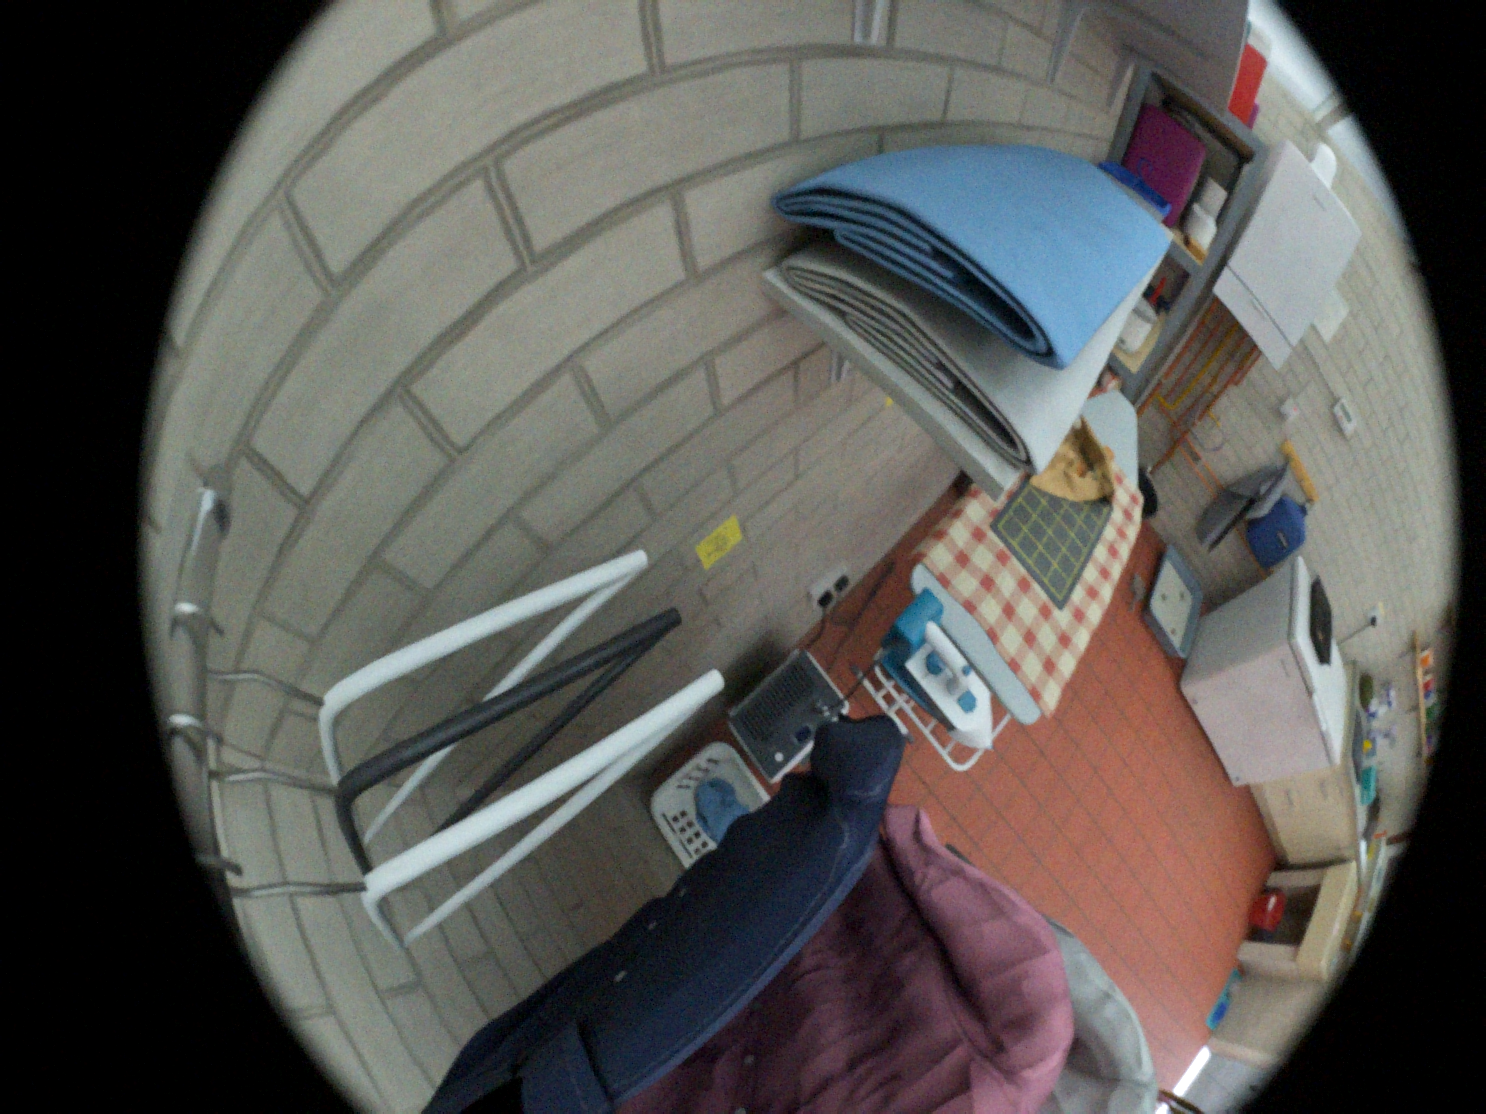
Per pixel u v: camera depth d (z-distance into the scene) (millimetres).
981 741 625
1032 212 192
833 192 229
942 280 199
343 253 80
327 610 161
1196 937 817
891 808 554
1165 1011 652
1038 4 198
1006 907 196
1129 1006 113
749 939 99
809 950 299
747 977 84
